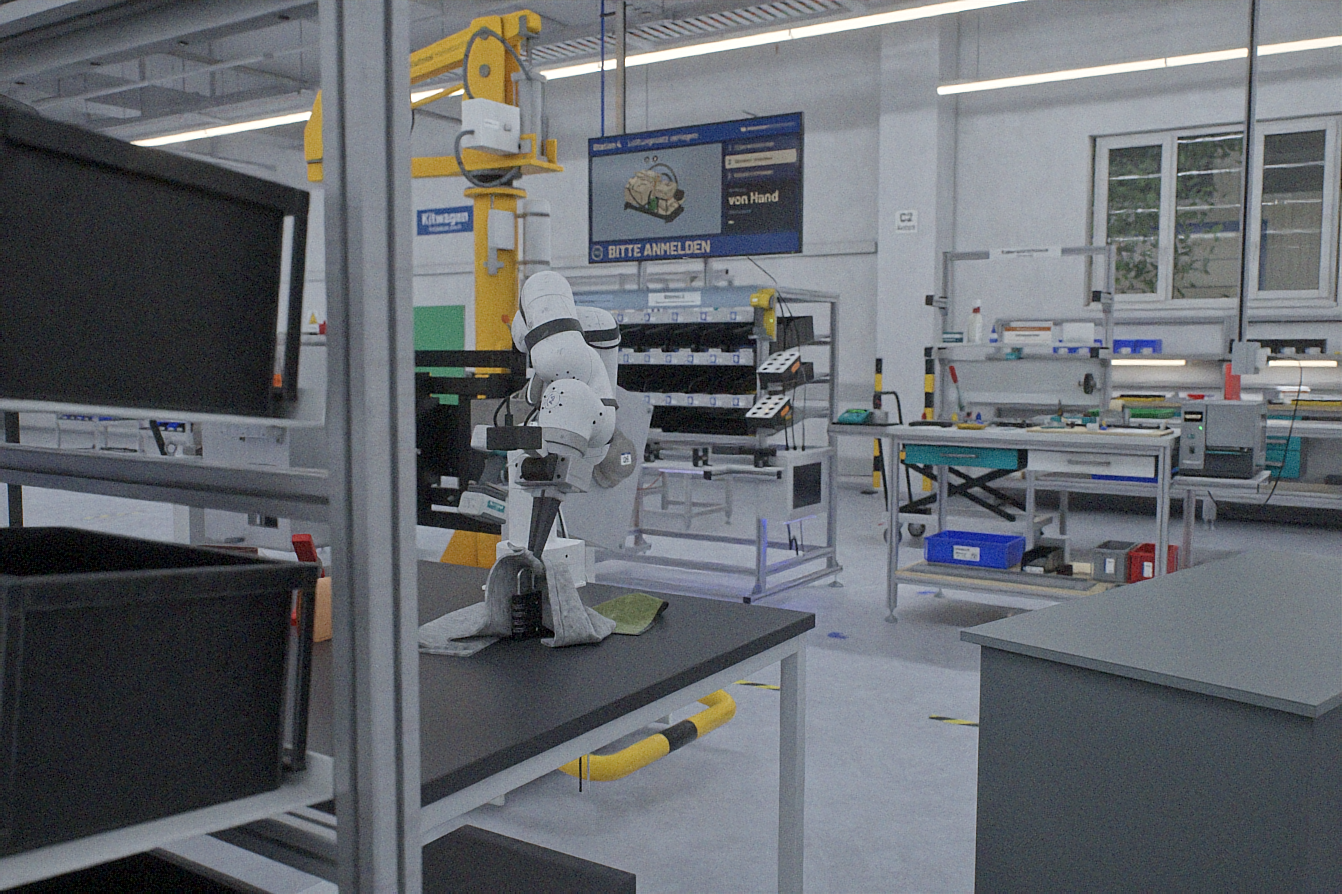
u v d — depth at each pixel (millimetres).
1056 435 4808
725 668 1540
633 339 5937
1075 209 9268
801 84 10530
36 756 607
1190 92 8746
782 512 5220
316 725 1226
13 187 584
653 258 5745
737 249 5479
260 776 727
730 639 1605
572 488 1614
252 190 690
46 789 612
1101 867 1796
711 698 3537
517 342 1856
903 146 9563
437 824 1095
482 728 1219
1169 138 8945
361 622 712
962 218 9784
